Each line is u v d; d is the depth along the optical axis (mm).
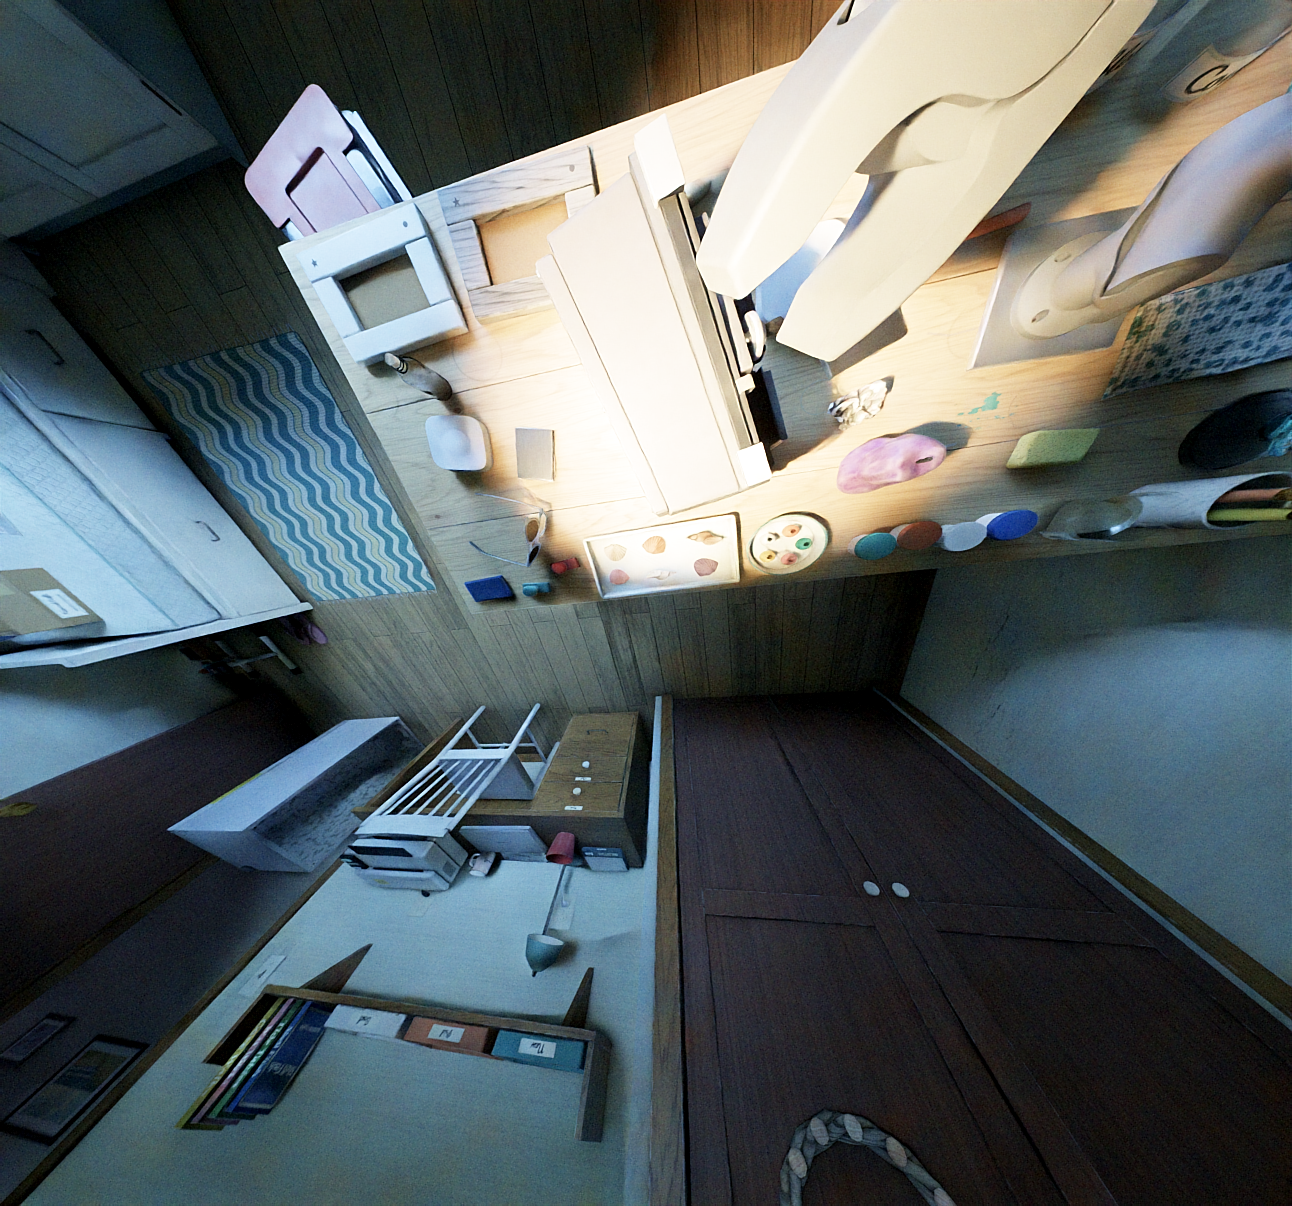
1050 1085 499
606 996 986
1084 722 790
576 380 462
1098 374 403
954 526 478
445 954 1143
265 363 1095
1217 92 296
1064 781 853
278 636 1797
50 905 1284
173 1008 1902
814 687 1597
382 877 1279
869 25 95
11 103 691
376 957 1162
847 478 468
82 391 1074
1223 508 424
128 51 665
